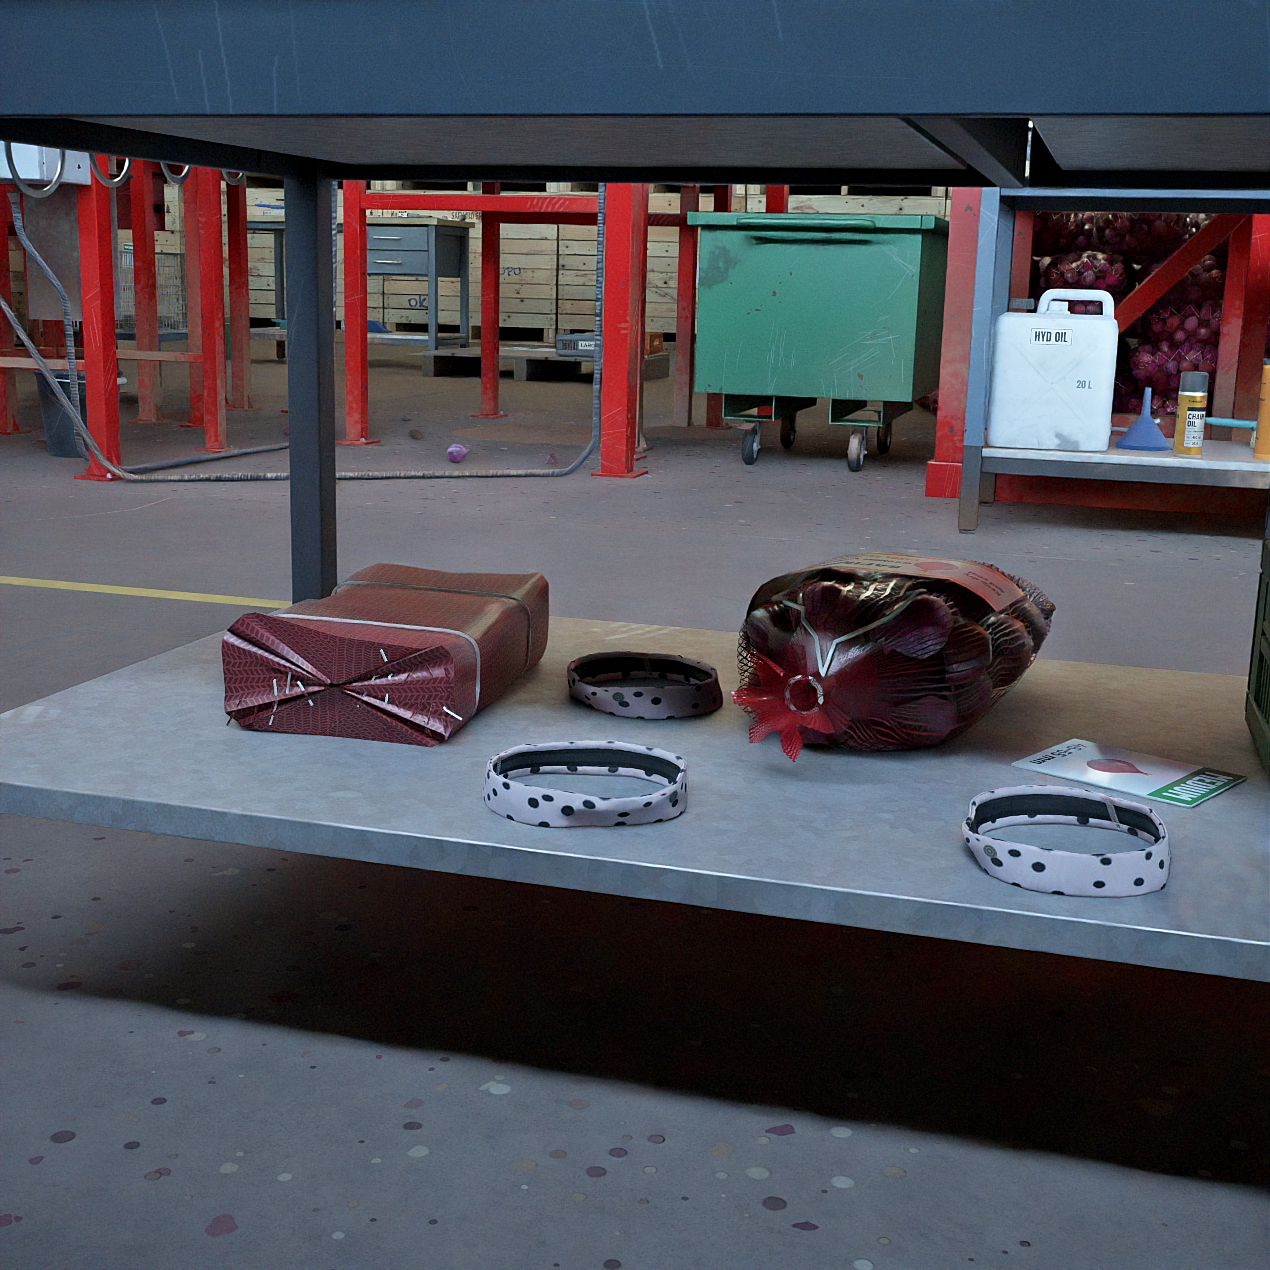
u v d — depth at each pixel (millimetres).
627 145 1427
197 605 2936
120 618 2812
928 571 1385
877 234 5046
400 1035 1308
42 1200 1065
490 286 6784
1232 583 3436
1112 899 1022
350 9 1010
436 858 1106
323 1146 1140
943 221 5190
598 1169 1120
